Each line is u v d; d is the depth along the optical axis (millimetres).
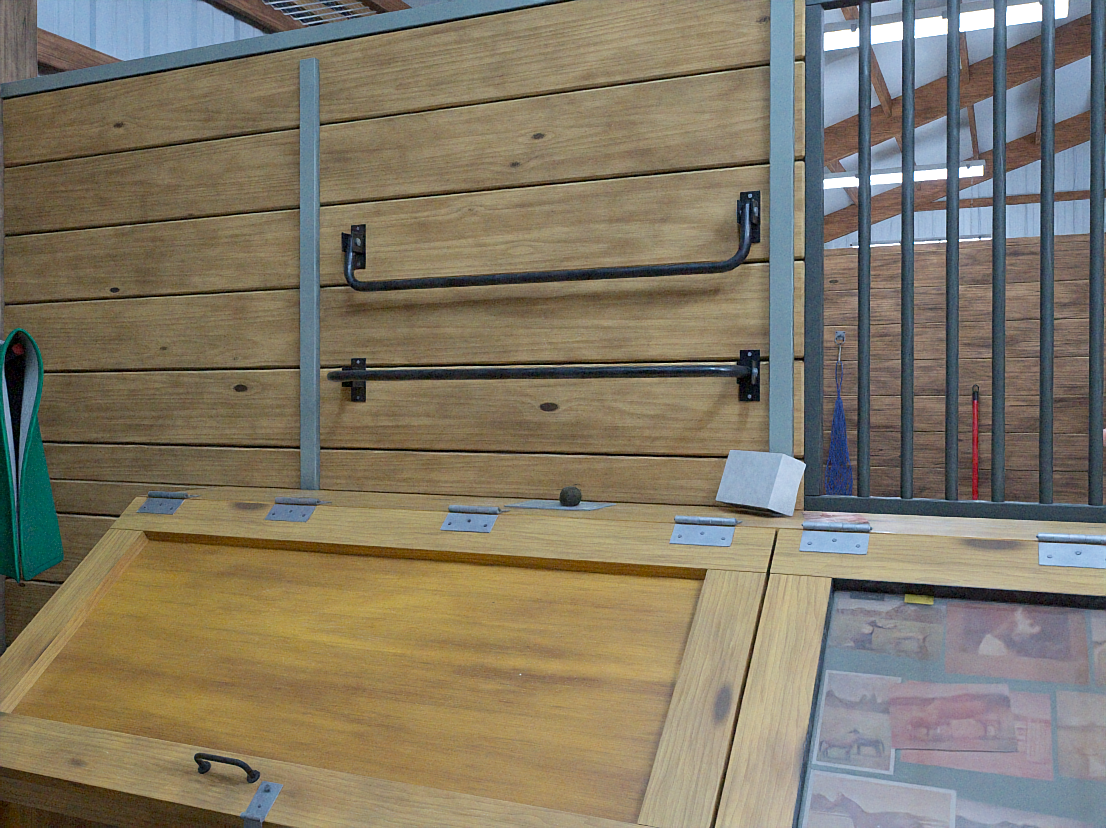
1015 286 5049
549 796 1418
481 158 2223
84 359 2711
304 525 1987
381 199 2341
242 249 2493
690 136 2032
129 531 2128
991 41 7652
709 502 2021
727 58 2000
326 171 2390
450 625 1718
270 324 2459
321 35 2387
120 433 2661
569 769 1443
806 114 1942
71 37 3260
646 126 2069
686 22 2033
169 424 2592
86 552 2713
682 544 1683
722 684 1452
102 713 1773
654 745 1436
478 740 1522
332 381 2253
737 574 1603
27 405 2104
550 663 1599
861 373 1914
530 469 2180
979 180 10846
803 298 1947
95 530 2699
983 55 7900
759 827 1275
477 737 1527
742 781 1329
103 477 2686
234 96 2499
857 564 1555
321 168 2396
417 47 2286
